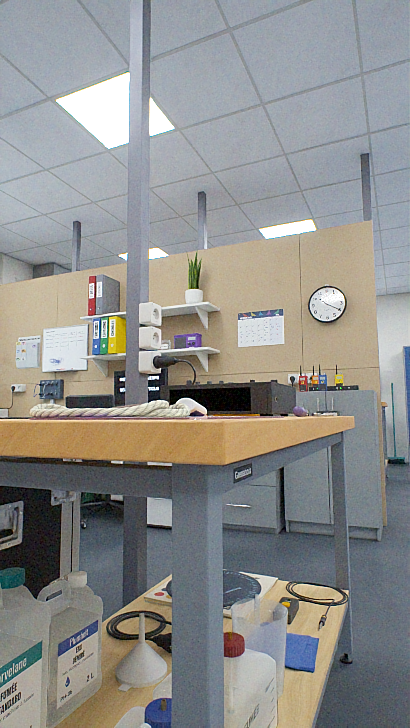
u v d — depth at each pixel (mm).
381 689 1231
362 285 3244
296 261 3465
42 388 4337
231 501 2965
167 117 2931
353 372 3212
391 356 7192
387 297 7302
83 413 546
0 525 1102
